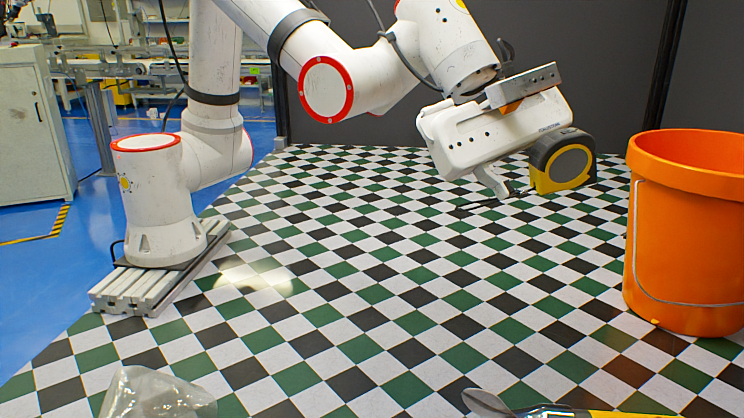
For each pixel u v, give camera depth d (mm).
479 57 597
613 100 1604
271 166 1584
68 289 2374
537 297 889
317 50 599
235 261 1019
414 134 1745
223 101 922
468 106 596
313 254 1044
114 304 852
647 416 578
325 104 602
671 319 780
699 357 736
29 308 2229
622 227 1151
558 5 1517
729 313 746
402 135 1753
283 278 956
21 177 3244
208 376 710
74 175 3572
